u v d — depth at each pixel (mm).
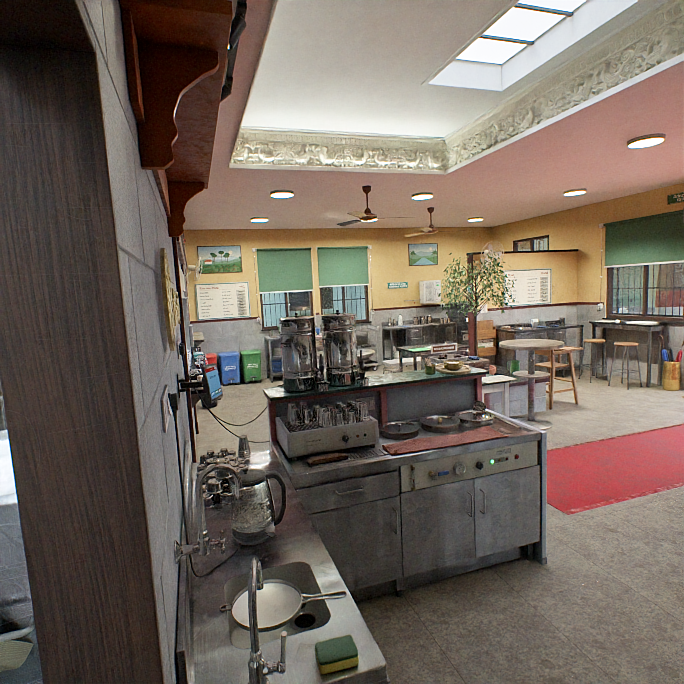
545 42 3397
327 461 2379
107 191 623
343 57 3214
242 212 6984
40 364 618
